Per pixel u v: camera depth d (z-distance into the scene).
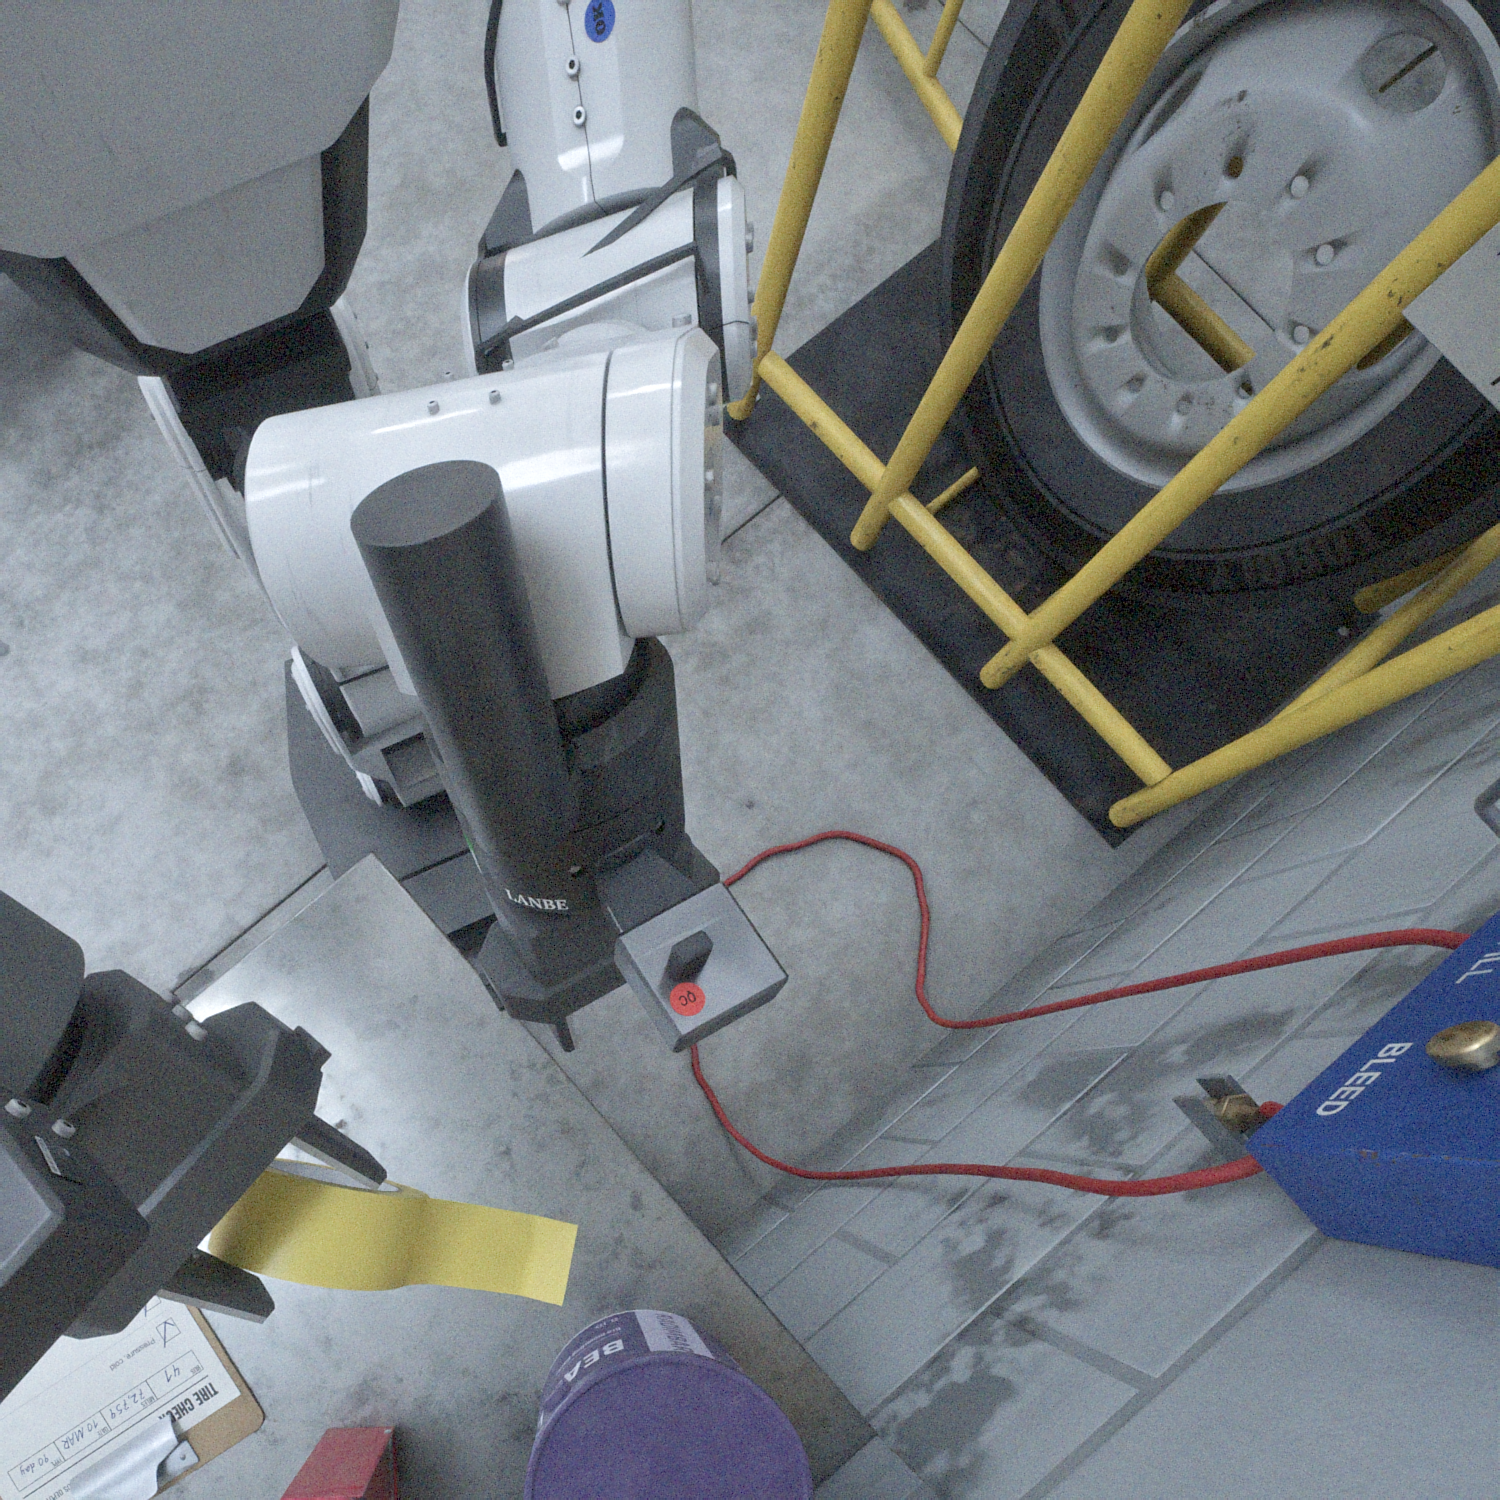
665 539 0.184
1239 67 0.964
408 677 0.228
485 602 0.171
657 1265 0.660
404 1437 0.651
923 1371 0.731
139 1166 0.225
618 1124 1.564
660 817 0.276
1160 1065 0.884
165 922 1.593
